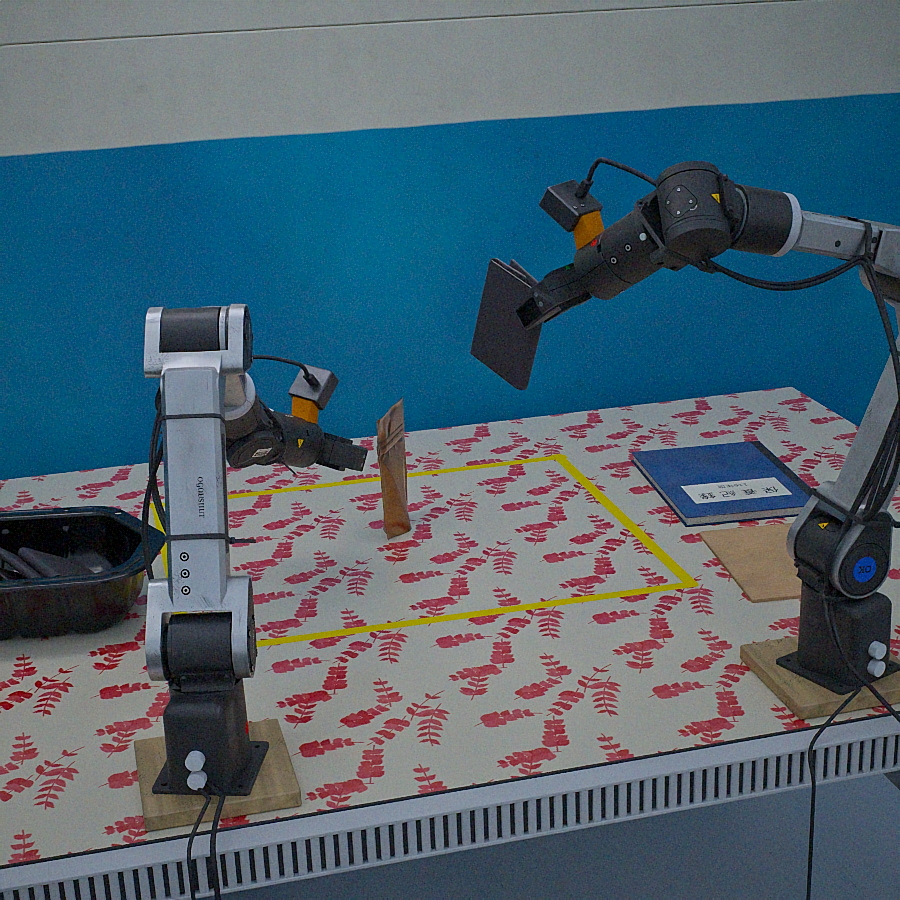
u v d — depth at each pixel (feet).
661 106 7.946
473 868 7.094
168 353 4.614
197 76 7.350
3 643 5.683
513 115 7.776
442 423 8.207
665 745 4.815
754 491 6.720
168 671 4.576
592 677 5.259
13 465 7.727
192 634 4.485
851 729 4.881
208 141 7.458
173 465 4.512
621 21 7.756
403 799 4.597
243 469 7.383
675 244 4.410
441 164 7.767
